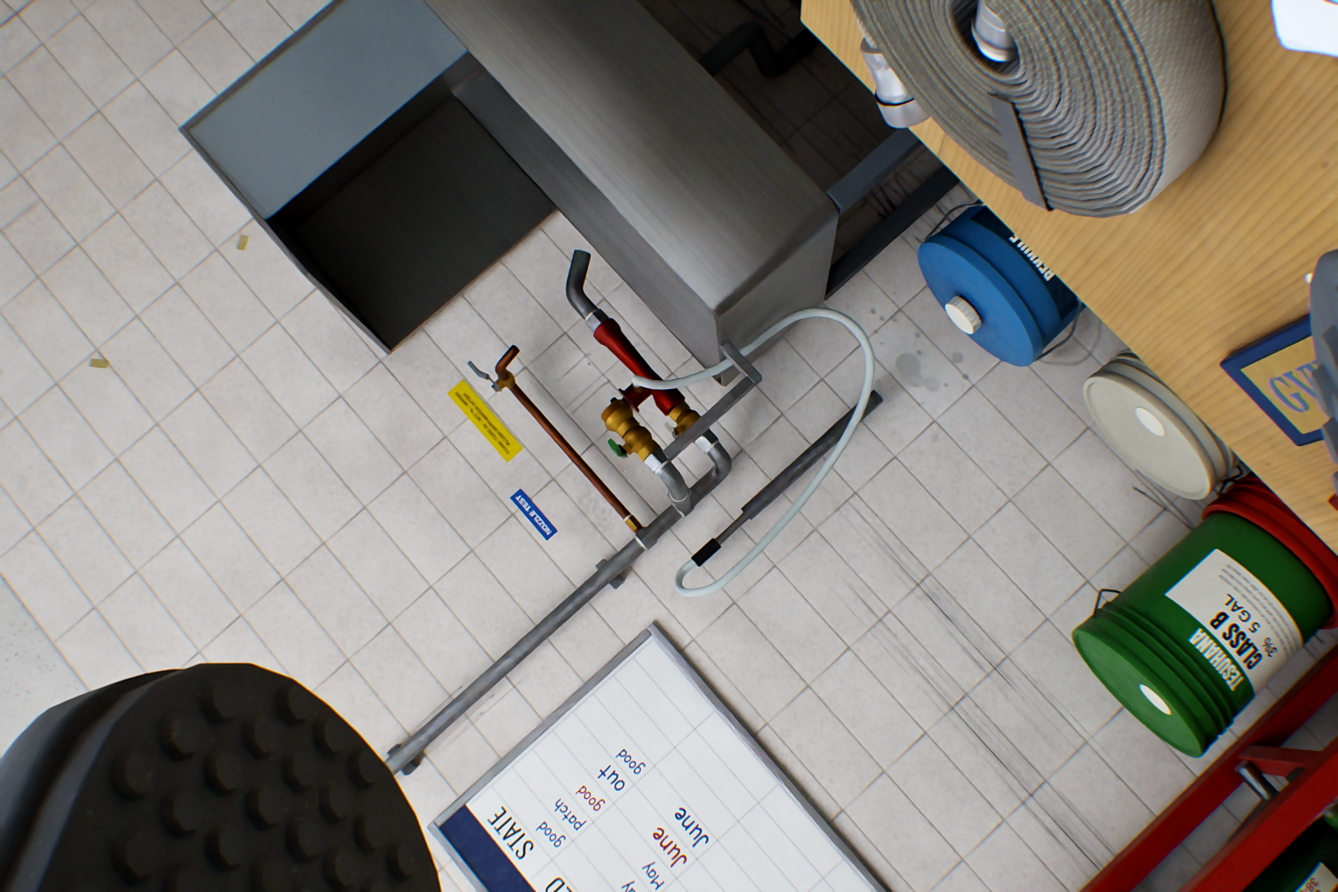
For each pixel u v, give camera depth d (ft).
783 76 9.256
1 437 9.078
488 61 7.400
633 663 8.514
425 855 0.331
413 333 8.894
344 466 8.903
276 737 0.290
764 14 9.353
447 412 8.935
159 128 9.450
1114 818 8.202
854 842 8.262
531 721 8.514
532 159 9.061
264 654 8.694
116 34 9.612
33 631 8.813
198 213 9.309
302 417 8.984
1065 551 8.526
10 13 9.643
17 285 9.284
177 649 8.733
